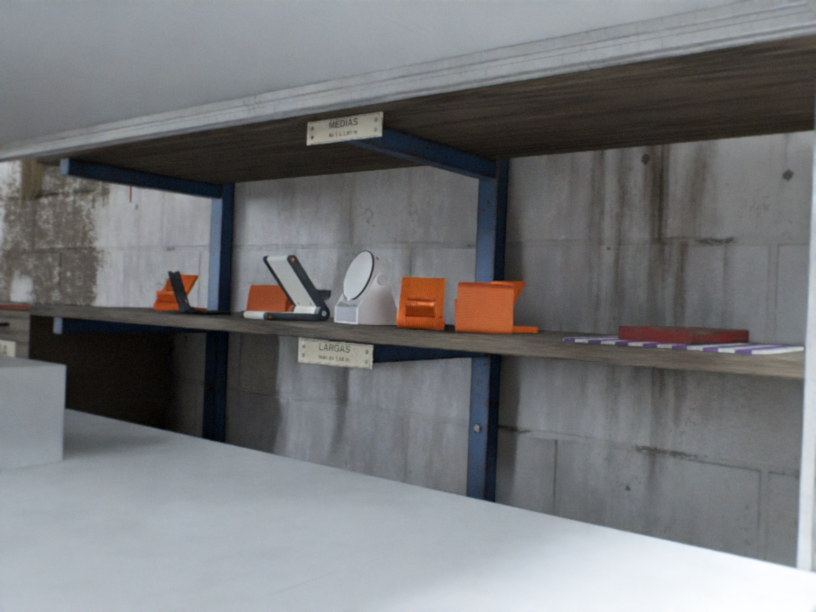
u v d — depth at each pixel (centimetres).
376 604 62.1
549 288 166.0
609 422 157.2
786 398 137.6
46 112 142.6
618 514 155.6
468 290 127.8
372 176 196.3
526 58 95.1
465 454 177.7
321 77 112.8
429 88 103.7
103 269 268.3
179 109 135.9
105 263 267.7
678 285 149.5
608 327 157.9
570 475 162.0
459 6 83.7
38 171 286.1
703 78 104.1
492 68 97.1
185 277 193.4
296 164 185.1
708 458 145.7
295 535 79.2
